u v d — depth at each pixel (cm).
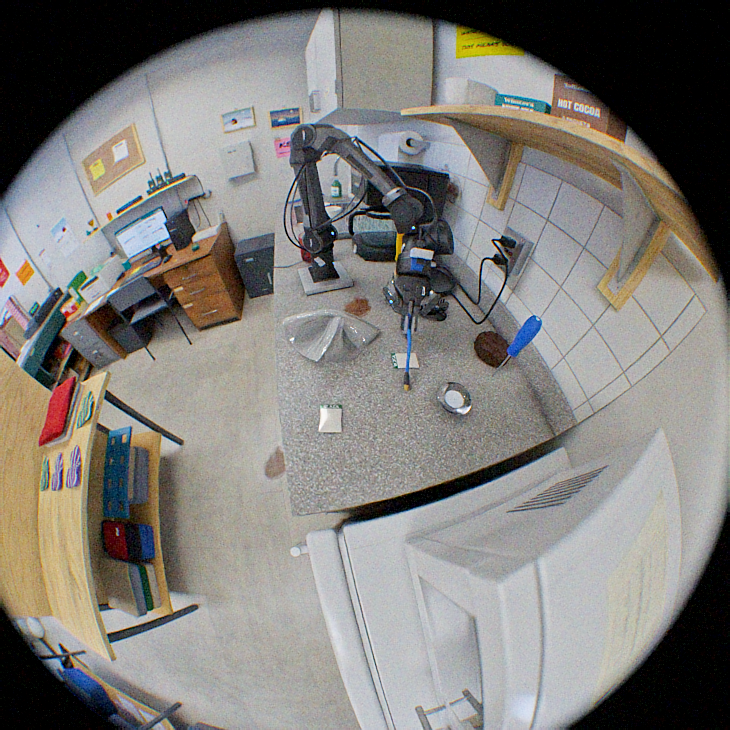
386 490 37.0
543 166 18.6
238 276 189.5
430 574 19.4
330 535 33.4
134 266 136.3
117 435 93.9
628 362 19.7
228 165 104.3
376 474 38.4
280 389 46.7
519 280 42.4
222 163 100.8
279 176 129.9
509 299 48.2
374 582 29.1
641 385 17.7
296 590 95.9
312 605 91.8
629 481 9.1
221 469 127.9
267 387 154.1
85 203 63.9
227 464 129.4
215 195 127.9
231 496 120.3
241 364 164.4
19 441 33.5
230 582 96.0
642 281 12.0
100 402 62.4
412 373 47.7
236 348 172.4
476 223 48.1
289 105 70.9
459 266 60.7
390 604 27.1
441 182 44.0
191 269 129.6
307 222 46.1
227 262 159.6
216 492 121.1
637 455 10.9
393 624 25.2
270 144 100.9
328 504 36.2
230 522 113.1
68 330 116.8
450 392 42.8
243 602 90.6
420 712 10.9
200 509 115.7
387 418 43.1
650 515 6.7
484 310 56.4
